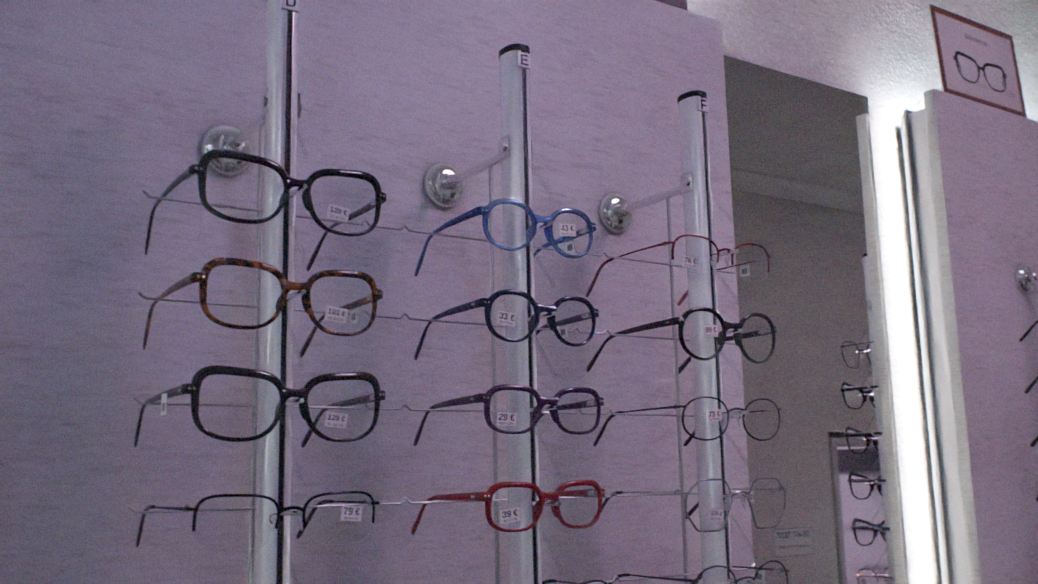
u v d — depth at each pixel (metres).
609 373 1.094
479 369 1.004
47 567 0.765
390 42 1.006
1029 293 1.580
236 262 0.710
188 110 0.881
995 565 1.421
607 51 1.166
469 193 1.030
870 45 1.604
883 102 1.599
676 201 1.189
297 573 0.871
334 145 0.954
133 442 0.814
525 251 0.879
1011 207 1.590
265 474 0.728
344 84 0.970
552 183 1.091
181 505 0.826
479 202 1.035
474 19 1.068
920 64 1.673
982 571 1.403
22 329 0.782
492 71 1.070
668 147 1.196
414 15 1.027
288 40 0.787
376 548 0.914
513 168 0.893
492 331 0.824
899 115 1.618
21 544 0.758
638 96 1.182
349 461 0.913
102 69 0.846
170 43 0.882
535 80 1.101
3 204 0.788
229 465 0.853
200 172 0.713
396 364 0.954
